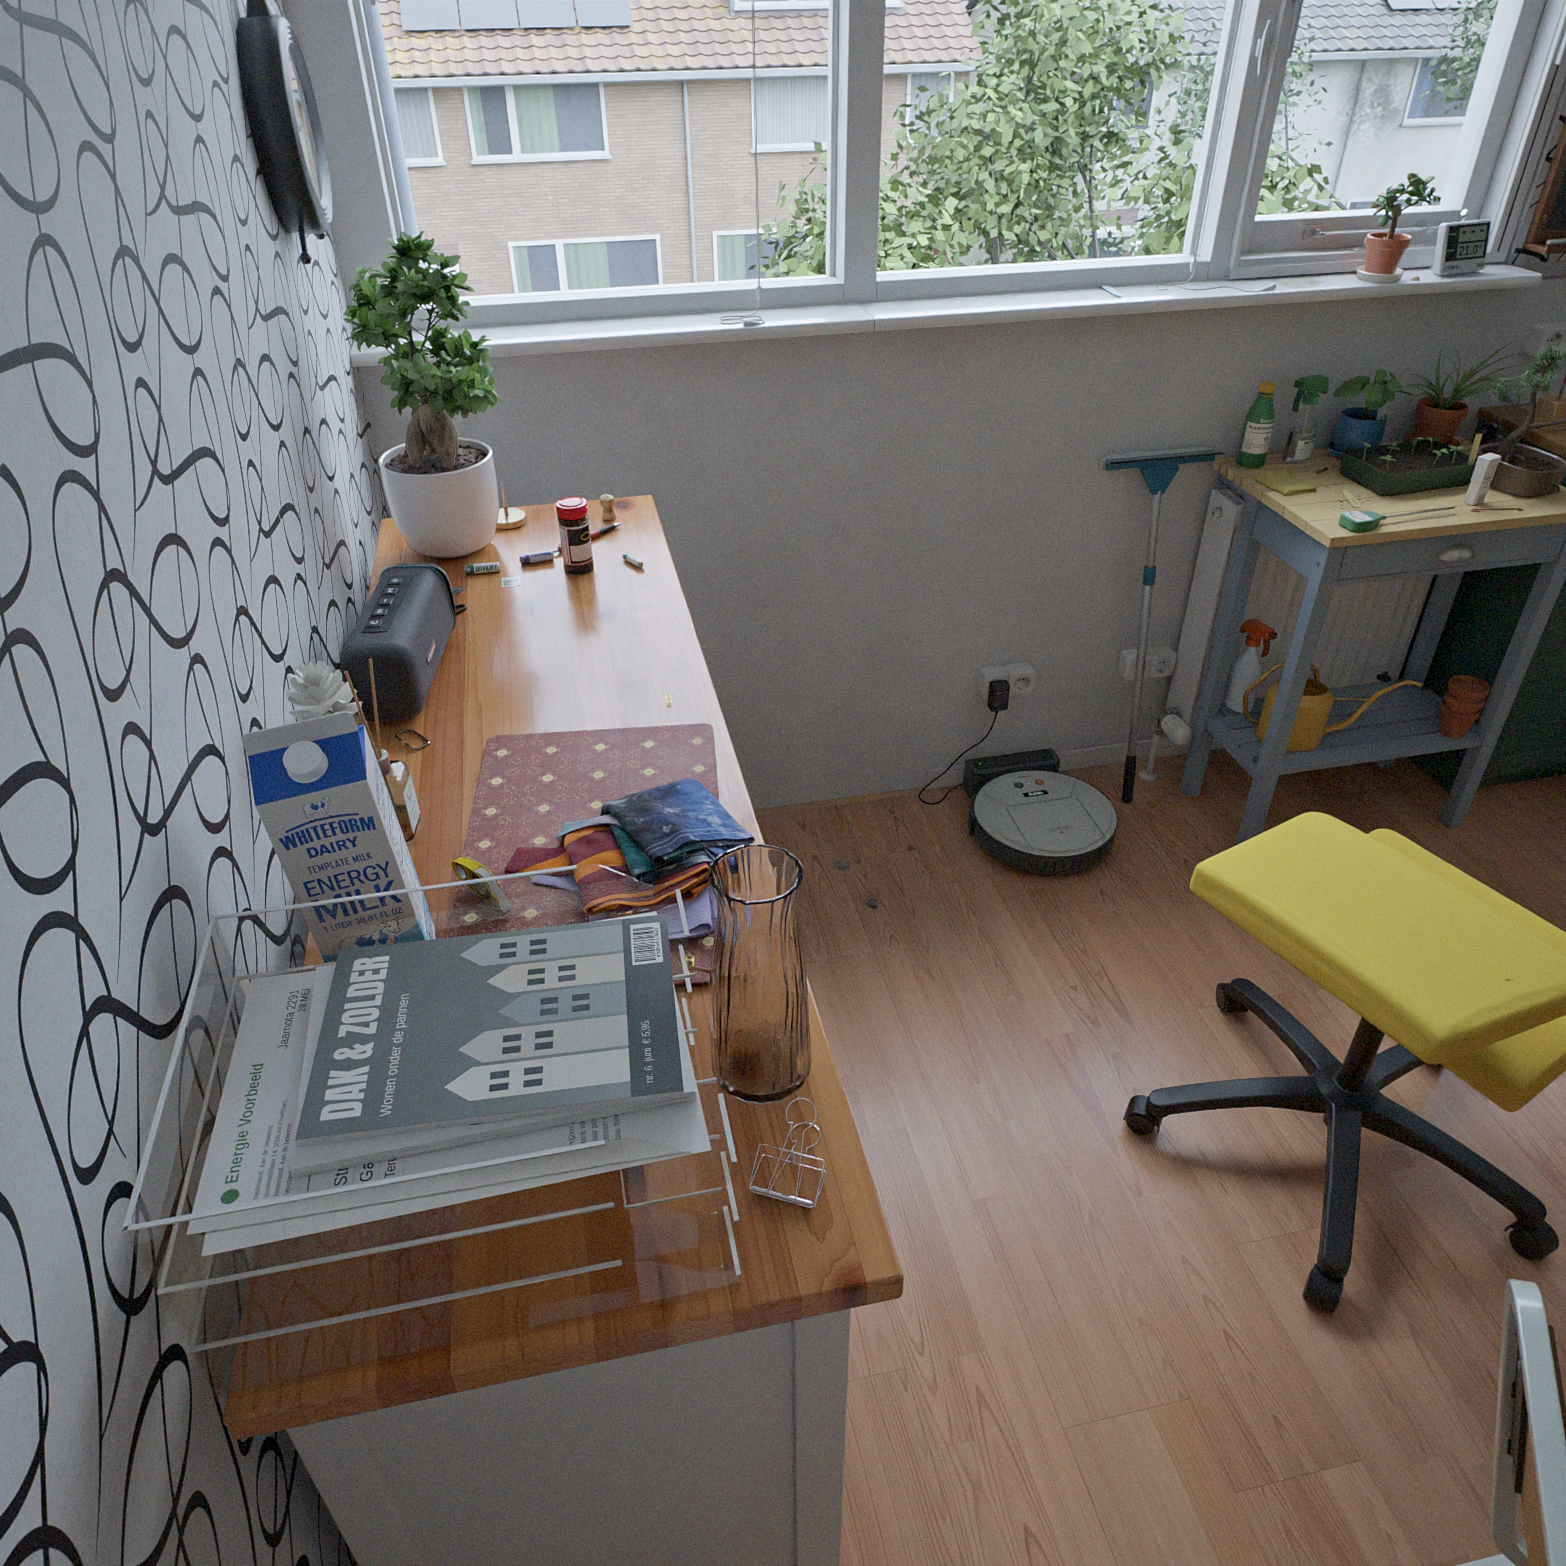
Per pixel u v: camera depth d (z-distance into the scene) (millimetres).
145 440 905
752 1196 839
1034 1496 1554
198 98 1203
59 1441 583
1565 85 2251
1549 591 2368
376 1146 708
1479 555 2279
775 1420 976
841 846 2694
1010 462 2424
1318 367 2451
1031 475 2452
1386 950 1538
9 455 672
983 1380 1681
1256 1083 1960
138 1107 729
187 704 921
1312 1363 1697
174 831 855
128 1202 697
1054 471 2458
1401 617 2730
